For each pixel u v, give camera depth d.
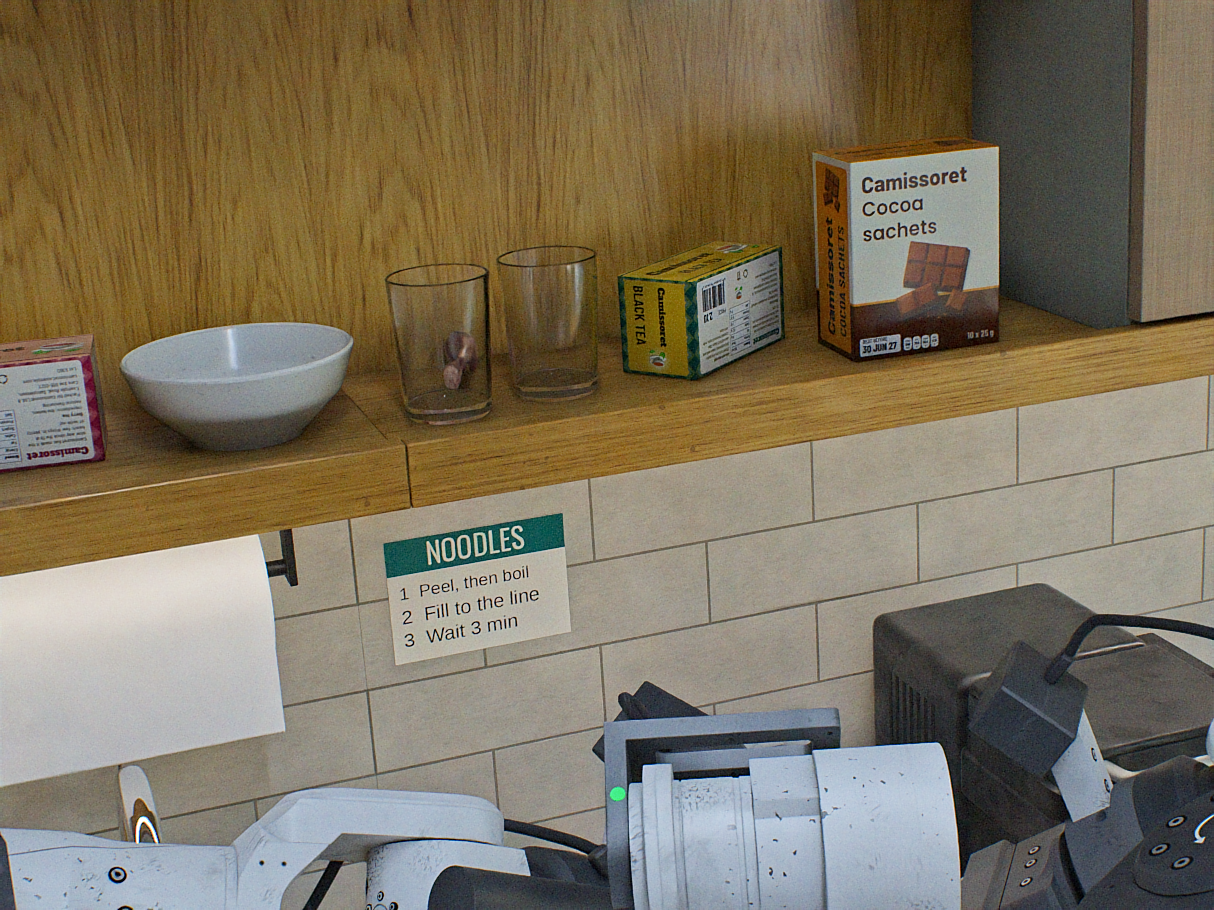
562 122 1.486
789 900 0.660
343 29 1.411
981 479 1.691
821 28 1.538
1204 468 1.770
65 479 1.263
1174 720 1.365
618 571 1.594
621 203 1.519
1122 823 0.990
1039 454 1.704
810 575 1.658
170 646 1.318
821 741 0.698
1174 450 1.753
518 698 1.594
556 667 1.598
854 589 1.676
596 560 1.585
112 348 1.415
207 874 0.848
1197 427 1.755
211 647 1.328
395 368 1.492
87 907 0.822
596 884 0.926
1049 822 1.357
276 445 1.309
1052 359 1.400
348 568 1.513
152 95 1.378
